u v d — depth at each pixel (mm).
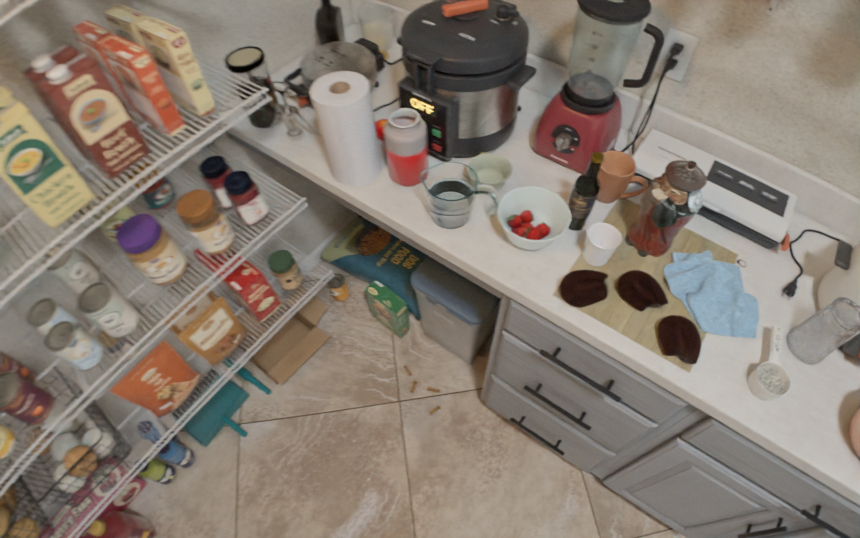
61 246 961
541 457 1613
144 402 1114
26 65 811
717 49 941
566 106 1028
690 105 1070
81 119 666
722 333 868
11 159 593
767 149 1021
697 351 813
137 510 1496
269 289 1303
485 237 1009
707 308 888
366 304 1966
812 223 1032
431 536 1473
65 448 1075
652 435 1053
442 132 1038
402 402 1728
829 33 774
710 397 802
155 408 1148
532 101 1279
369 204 1065
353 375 1788
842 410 777
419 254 1962
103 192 978
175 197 1307
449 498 1540
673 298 917
